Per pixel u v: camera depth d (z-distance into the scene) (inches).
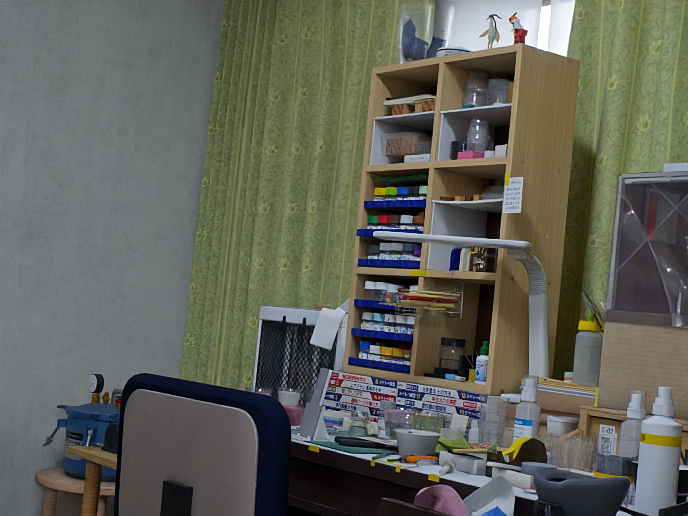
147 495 79.61
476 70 97.48
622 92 97.14
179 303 147.42
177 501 75.96
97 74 140.37
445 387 92.66
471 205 94.61
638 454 64.36
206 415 75.20
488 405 88.46
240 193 139.37
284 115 137.07
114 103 141.73
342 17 129.98
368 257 102.47
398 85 105.27
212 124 146.52
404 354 97.52
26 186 135.47
